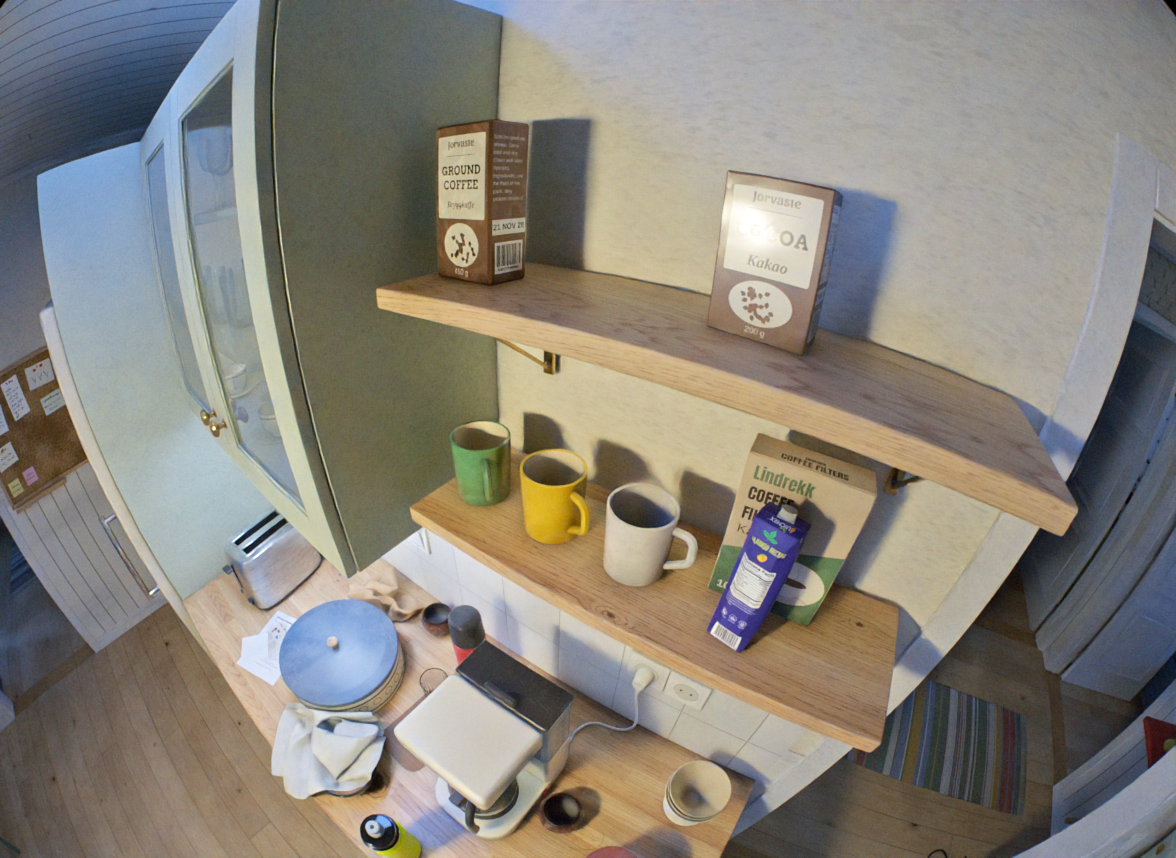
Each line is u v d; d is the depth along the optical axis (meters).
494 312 0.376
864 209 0.353
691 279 0.487
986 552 0.395
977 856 0.996
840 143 0.335
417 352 0.563
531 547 0.568
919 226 0.329
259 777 1.318
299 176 0.340
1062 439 0.303
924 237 0.331
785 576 0.391
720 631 0.452
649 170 0.452
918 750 1.532
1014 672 1.784
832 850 1.224
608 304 0.409
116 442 0.802
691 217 0.454
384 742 0.849
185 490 1.027
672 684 0.796
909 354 0.387
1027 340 0.305
